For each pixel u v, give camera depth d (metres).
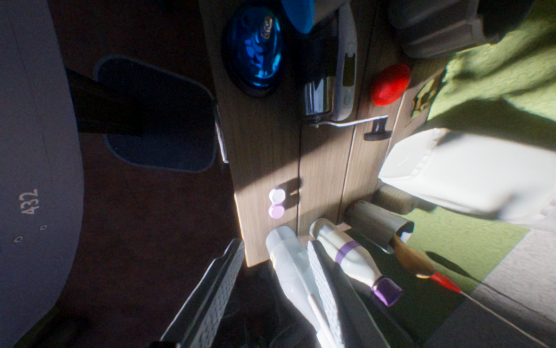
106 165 0.753
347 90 0.174
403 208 0.308
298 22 0.054
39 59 0.075
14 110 0.067
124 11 0.595
